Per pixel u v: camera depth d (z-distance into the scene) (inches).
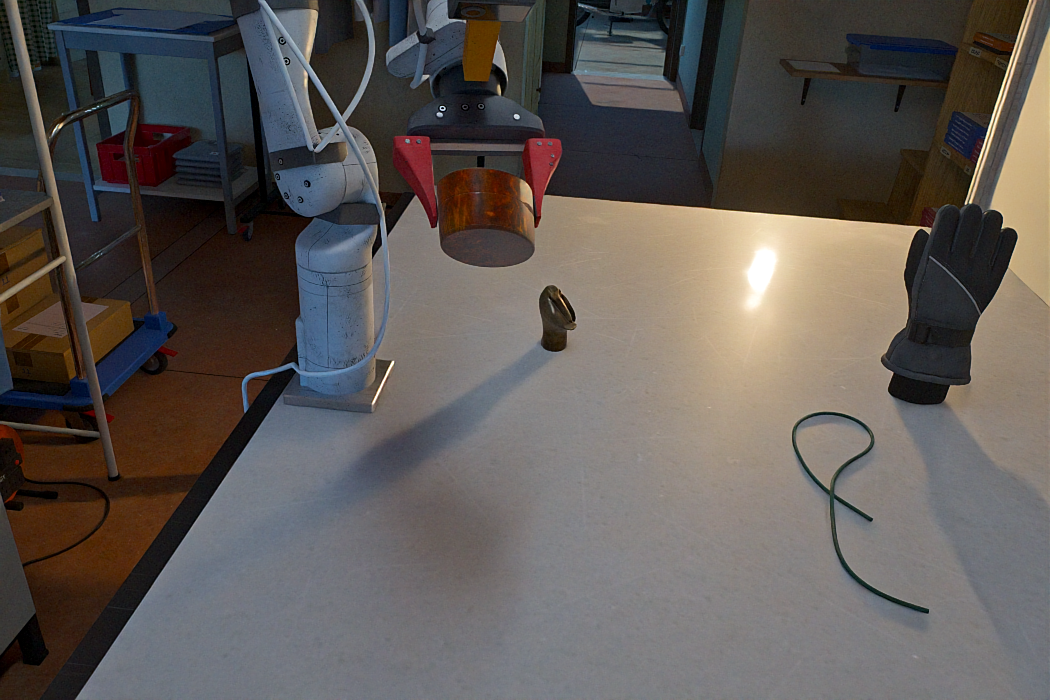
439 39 29.99
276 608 31.37
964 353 45.26
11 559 58.55
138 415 94.07
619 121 227.89
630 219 71.04
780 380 48.46
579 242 65.74
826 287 60.65
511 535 35.62
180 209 151.21
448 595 32.42
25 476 83.74
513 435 42.12
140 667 28.74
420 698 28.26
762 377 48.65
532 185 30.45
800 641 31.37
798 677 29.90
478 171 27.25
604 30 376.79
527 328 52.43
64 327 90.06
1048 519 38.57
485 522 36.25
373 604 31.81
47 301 95.22
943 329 44.52
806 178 146.54
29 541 75.82
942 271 43.55
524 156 31.49
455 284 57.59
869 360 51.20
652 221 70.91
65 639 66.52
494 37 29.24
